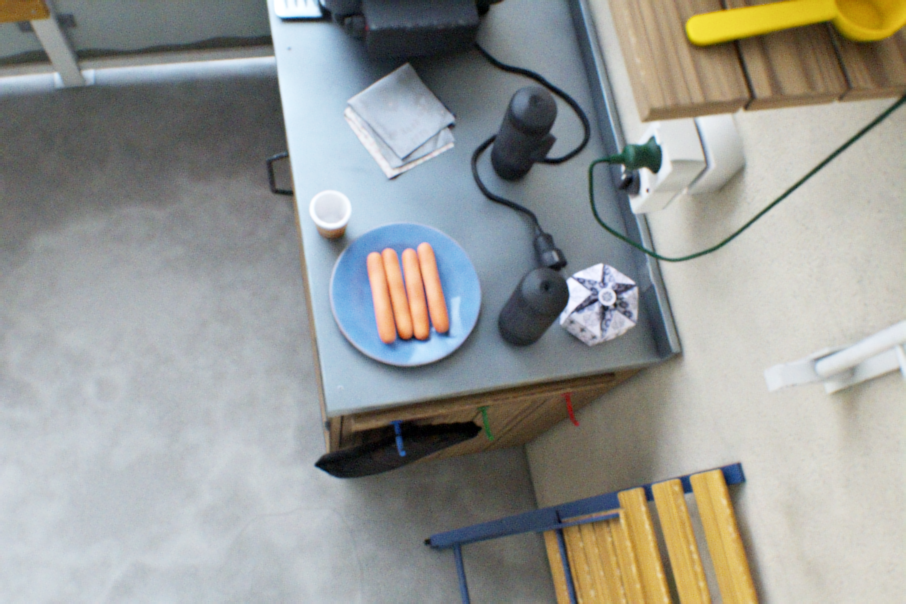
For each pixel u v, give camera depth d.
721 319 0.936
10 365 1.776
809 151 0.745
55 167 1.929
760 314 0.857
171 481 1.749
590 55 1.167
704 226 0.946
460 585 1.641
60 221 1.891
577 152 1.144
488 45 1.183
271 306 1.899
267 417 1.819
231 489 1.761
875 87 0.575
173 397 1.804
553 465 1.676
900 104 0.598
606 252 1.107
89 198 1.918
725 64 0.561
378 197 1.084
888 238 0.661
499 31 1.193
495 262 1.079
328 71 1.132
